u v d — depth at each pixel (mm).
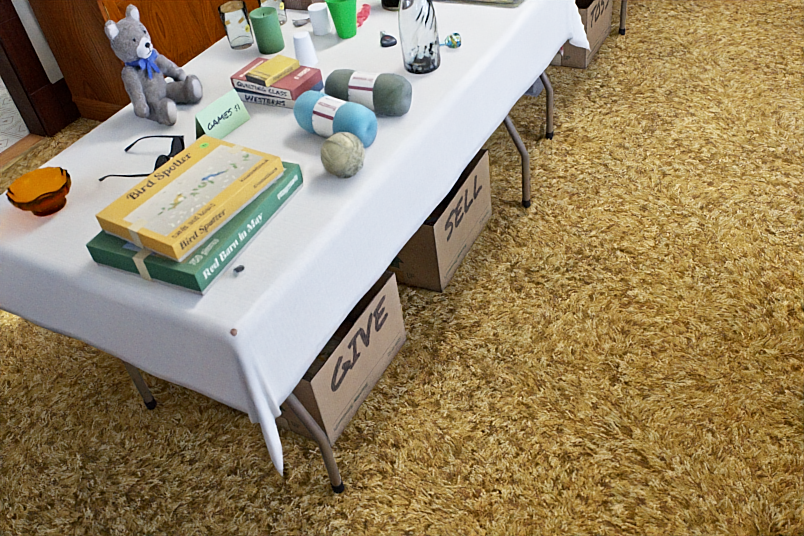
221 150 1452
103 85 3180
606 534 1664
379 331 1993
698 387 1922
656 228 2392
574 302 2197
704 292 2171
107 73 3112
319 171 1524
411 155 1576
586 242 2379
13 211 1556
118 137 1730
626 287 2219
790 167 2544
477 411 1954
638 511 1691
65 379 2224
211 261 1280
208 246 1300
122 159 1656
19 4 3061
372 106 1631
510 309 2211
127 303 1319
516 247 2402
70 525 1855
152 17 3099
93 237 1362
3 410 2158
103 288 1340
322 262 1374
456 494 1782
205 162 1427
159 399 2120
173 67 1783
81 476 1959
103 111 3304
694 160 2629
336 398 1878
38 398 2177
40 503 1911
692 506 1692
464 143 1786
